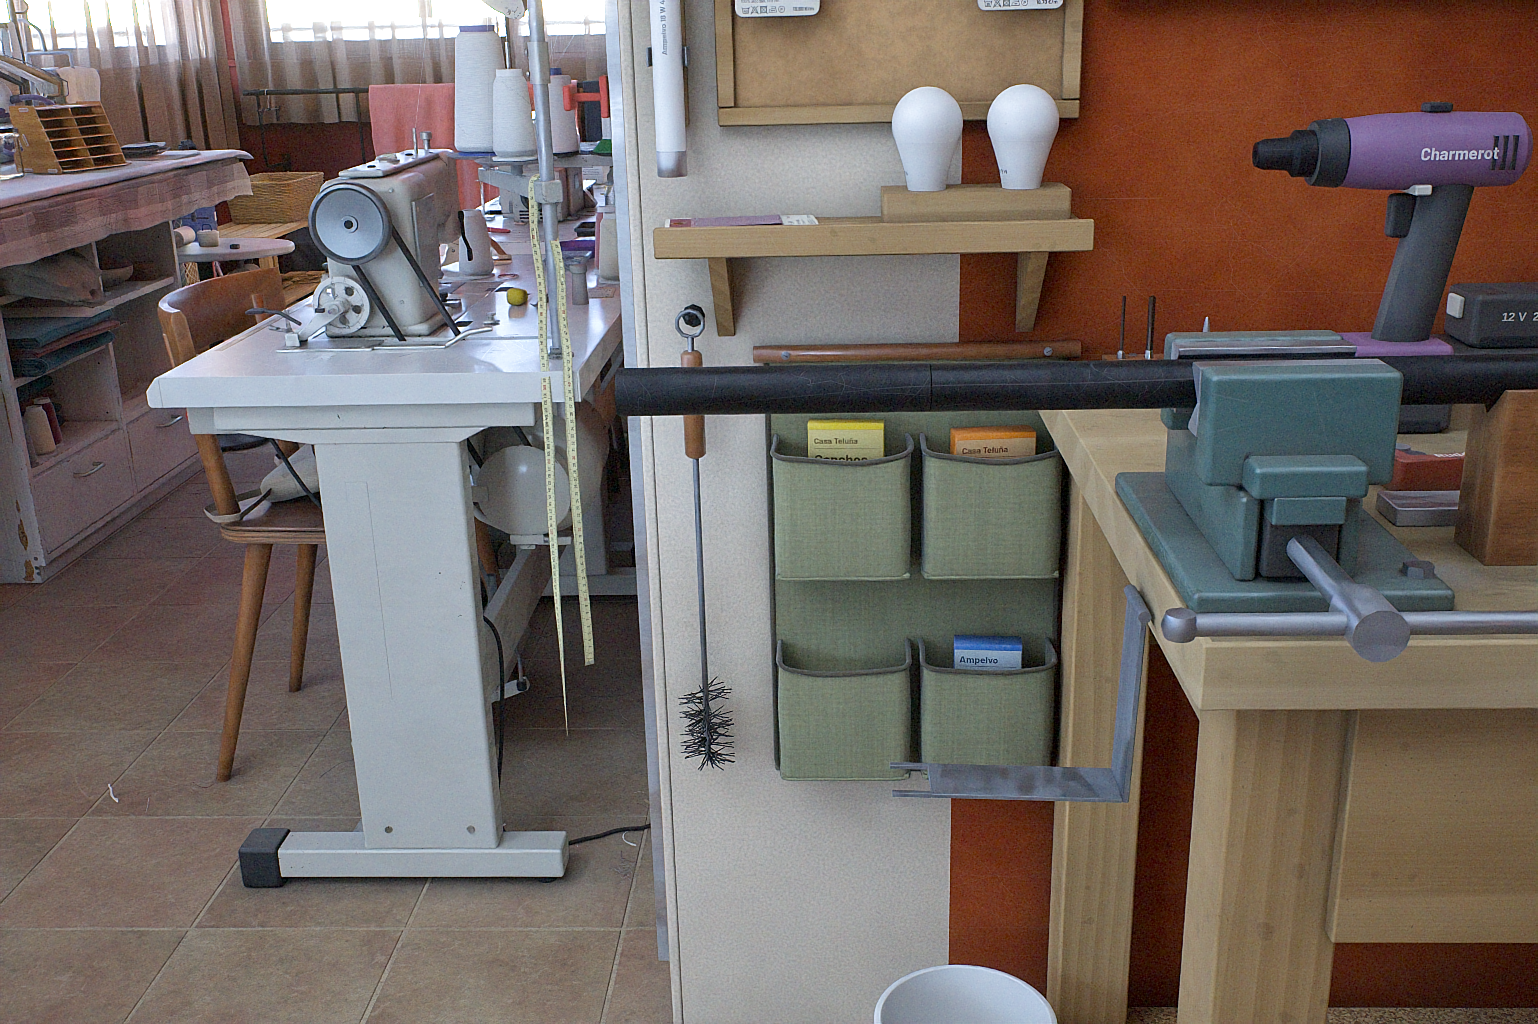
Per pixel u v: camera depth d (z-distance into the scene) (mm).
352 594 2007
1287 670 751
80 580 3403
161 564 3494
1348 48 1266
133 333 4136
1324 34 1263
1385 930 829
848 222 1287
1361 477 756
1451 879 817
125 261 3885
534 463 2126
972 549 1355
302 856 2137
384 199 2051
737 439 1397
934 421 1378
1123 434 1125
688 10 1275
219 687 2825
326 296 2076
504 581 2291
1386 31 1261
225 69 6874
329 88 6775
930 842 1528
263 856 2135
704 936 1574
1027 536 1349
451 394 1890
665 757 1508
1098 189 1311
